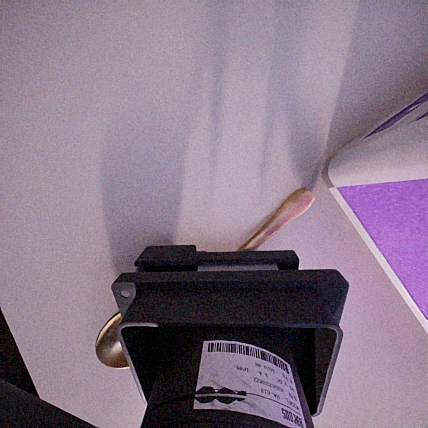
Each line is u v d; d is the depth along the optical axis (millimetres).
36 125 167
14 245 183
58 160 169
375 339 173
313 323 65
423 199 89
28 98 164
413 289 146
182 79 154
